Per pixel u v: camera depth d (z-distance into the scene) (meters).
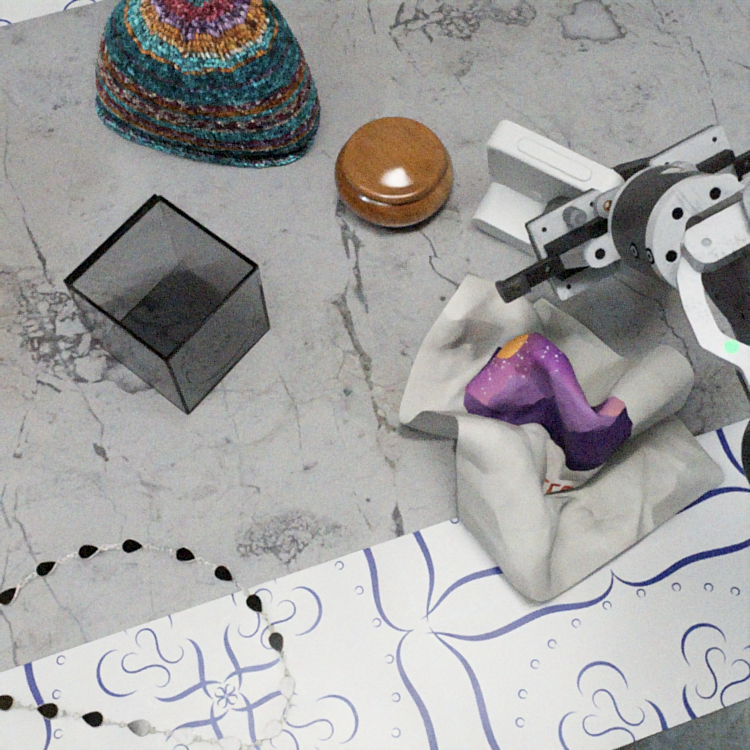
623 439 0.577
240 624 0.585
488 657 0.578
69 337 0.659
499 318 0.627
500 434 0.553
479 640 0.582
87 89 0.741
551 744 0.559
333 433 0.632
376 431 0.632
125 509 0.612
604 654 0.578
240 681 0.573
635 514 0.596
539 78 0.745
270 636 0.580
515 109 0.733
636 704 0.567
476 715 0.565
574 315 0.665
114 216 0.697
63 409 0.638
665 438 0.620
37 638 0.581
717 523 0.610
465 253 0.684
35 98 0.738
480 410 0.616
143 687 0.571
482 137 0.723
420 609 0.589
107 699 0.569
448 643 0.581
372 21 0.767
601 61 0.751
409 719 0.564
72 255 0.684
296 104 0.673
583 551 0.591
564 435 0.591
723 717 1.322
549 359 0.584
